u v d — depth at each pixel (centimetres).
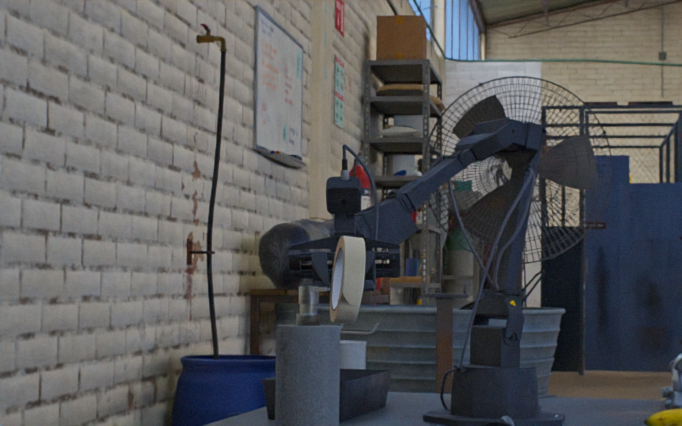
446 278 1082.6
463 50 1824.6
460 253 1115.2
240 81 554.1
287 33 635.8
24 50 333.2
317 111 704.1
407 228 200.2
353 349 250.9
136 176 418.6
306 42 690.5
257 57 574.5
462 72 1410.7
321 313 409.1
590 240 1381.7
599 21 2153.3
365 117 870.7
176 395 442.1
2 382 320.0
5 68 320.8
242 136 554.7
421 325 389.3
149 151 431.9
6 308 322.0
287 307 565.5
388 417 211.3
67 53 360.3
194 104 484.9
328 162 724.8
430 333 389.1
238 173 548.4
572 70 2155.4
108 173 393.3
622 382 1280.4
